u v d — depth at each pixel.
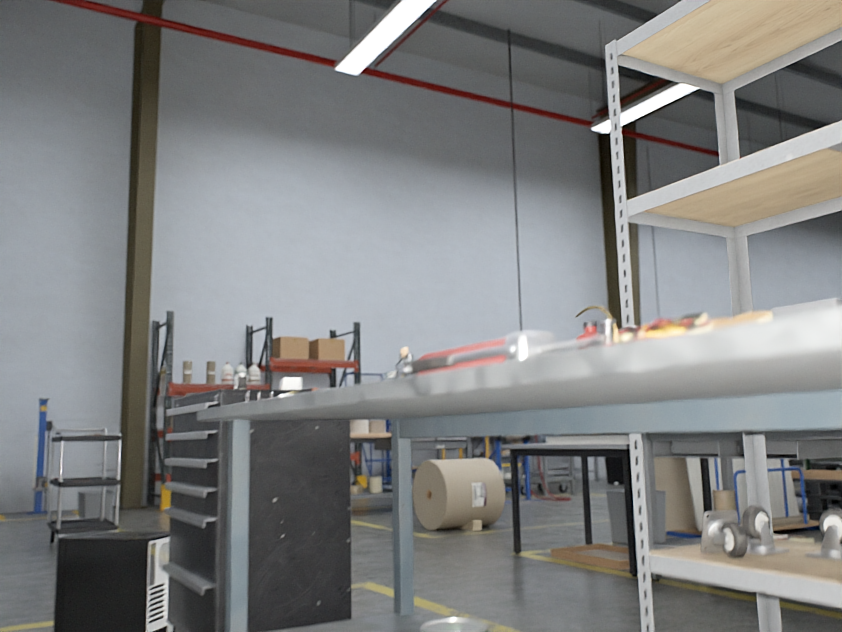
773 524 6.087
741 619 3.360
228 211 11.362
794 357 0.718
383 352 12.292
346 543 2.667
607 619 3.406
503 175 14.008
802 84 14.885
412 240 12.857
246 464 2.379
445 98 13.610
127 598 2.975
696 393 1.350
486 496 6.814
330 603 2.609
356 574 4.666
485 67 13.916
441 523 6.678
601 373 0.887
